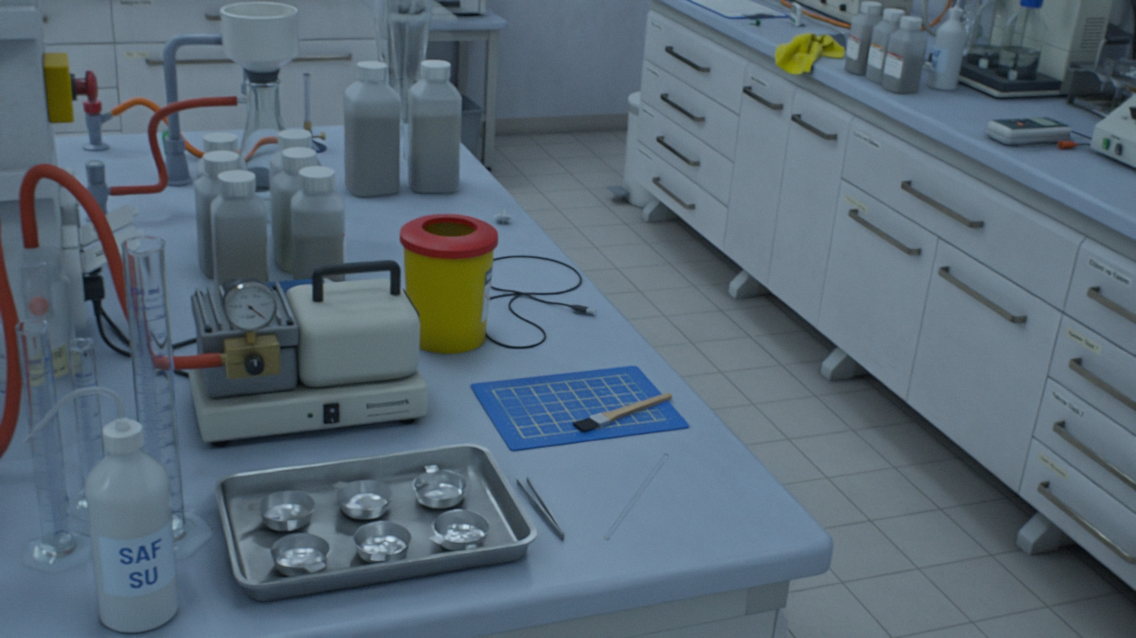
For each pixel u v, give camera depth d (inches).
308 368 60.19
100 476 45.72
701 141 169.12
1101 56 139.95
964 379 122.15
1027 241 112.21
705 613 56.54
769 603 57.66
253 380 59.76
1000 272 115.91
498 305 76.74
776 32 152.50
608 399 66.72
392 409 62.11
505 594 51.49
